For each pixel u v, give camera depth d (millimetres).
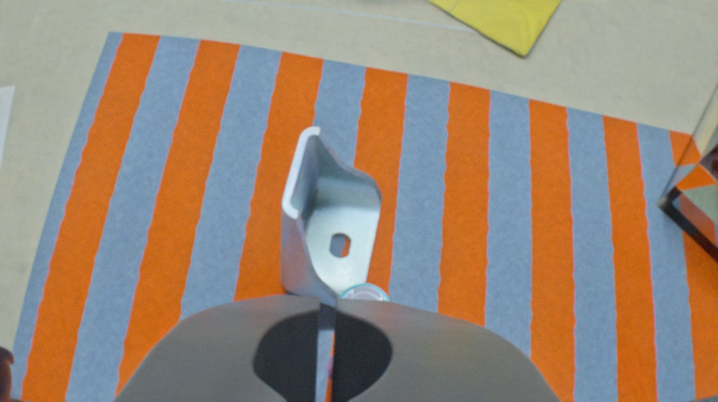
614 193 463
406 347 94
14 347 382
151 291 407
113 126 457
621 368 405
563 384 399
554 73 511
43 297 398
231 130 463
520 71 509
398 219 442
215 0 519
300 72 488
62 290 402
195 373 79
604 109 500
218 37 502
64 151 449
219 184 444
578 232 447
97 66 480
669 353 411
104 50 487
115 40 492
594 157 475
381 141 467
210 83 479
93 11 508
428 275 426
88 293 402
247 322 103
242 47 495
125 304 402
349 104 479
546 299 424
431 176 458
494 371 86
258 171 450
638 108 504
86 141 450
